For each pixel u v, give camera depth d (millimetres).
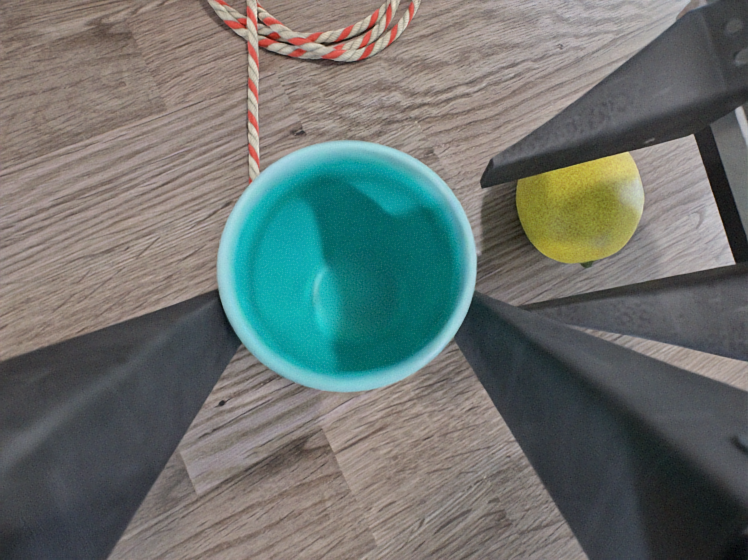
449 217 88
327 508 201
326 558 197
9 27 229
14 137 218
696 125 98
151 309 209
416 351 81
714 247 258
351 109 245
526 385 64
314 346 127
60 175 217
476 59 263
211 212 223
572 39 276
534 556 209
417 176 90
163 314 69
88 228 213
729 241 108
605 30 281
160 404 56
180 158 226
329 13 256
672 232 256
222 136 232
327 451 206
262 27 240
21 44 228
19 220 210
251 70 233
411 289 148
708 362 242
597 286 242
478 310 88
